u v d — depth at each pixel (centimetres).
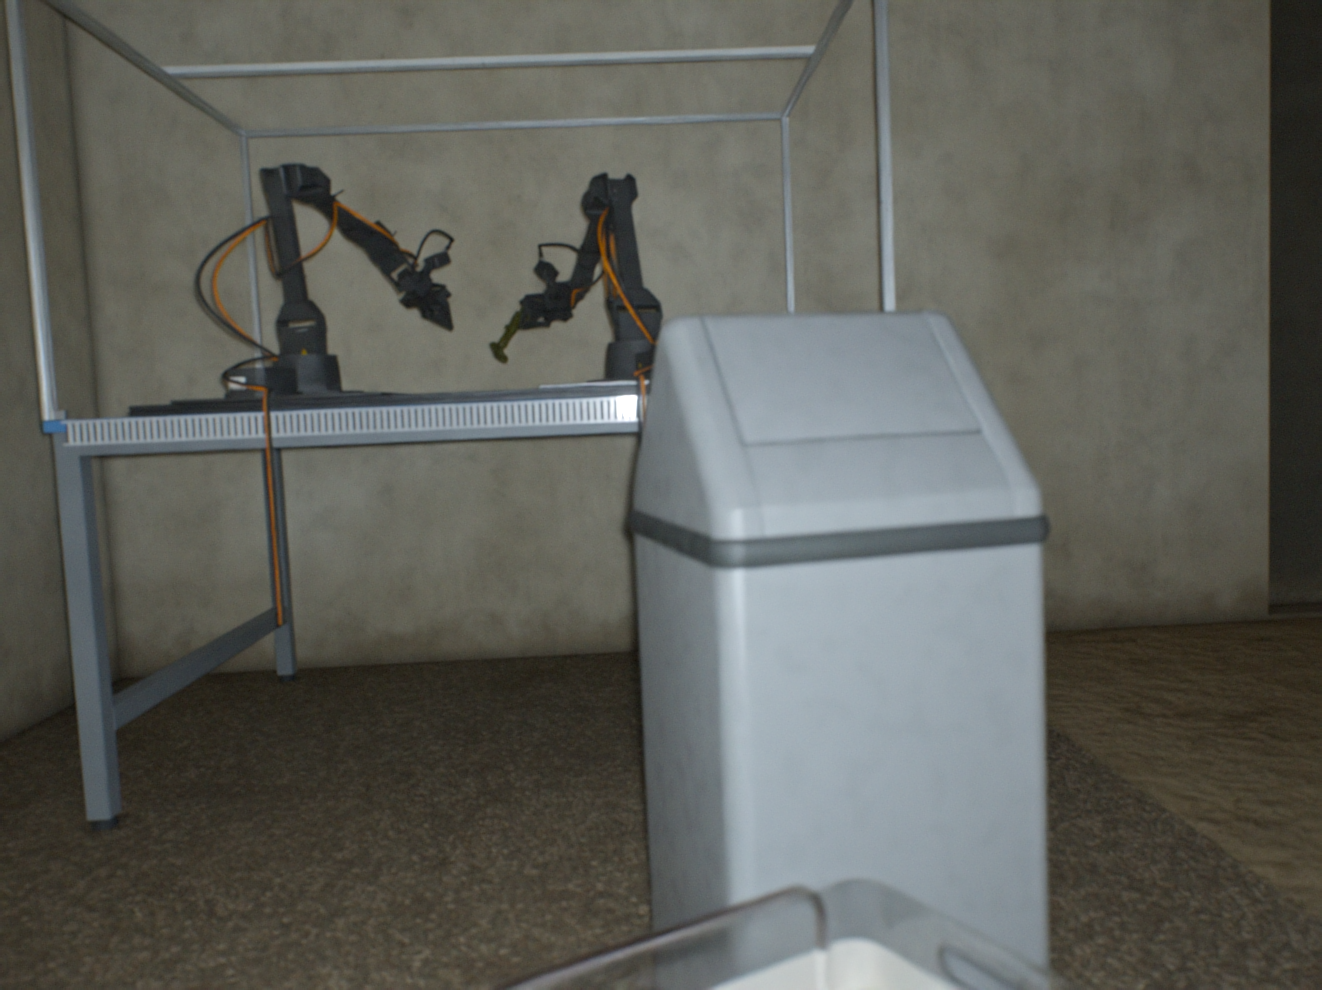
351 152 307.8
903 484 100.3
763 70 311.0
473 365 314.0
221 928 155.2
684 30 309.2
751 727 96.8
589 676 293.9
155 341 309.5
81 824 199.0
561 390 192.5
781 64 311.1
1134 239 319.6
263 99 305.6
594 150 310.7
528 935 149.2
